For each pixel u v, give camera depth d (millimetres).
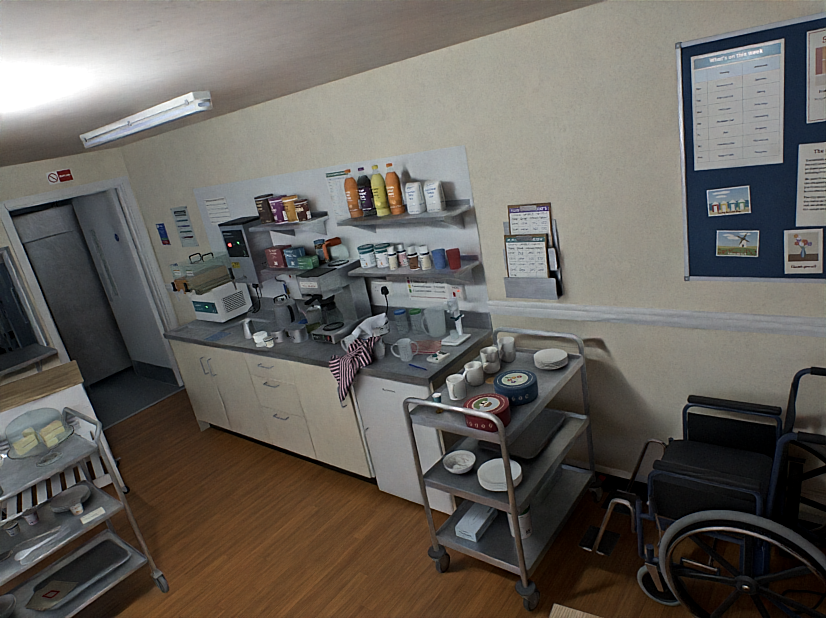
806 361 2186
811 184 1954
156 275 5231
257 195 3941
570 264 2665
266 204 3677
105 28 1135
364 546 2955
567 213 2578
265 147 3705
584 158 2435
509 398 2335
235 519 3390
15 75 1369
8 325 8410
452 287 3115
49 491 4138
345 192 3175
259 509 3441
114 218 5145
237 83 2405
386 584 2677
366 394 3053
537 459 2507
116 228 5195
